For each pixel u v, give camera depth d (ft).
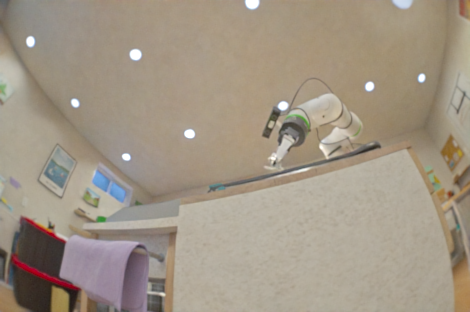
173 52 5.168
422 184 0.586
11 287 1.352
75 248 0.996
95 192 7.687
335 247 0.648
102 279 0.771
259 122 7.573
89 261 0.884
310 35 4.724
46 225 4.491
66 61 4.506
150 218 1.320
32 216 3.943
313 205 0.803
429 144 6.652
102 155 8.696
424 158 6.480
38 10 2.345
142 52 5.011
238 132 7.972
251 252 0.775
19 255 1.964
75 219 6.071
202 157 9.148
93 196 7.434
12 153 3.477
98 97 6.064
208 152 8.884
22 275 1.584
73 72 4.953
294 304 0.564
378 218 0.629
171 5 3.948
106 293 0.718
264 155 9.162
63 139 6.294
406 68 4.894
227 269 0.759
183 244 0.911
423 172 0.615
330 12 3.994
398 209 0.599
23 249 2.006
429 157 6.318
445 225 0.408
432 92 5.402
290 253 0.711
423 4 2.335
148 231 1.258
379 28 3.975
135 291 0.850
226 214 0.941
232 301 0.654
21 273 1.583
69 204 5.985
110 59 4.967
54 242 2.996
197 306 0.676
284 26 4.576
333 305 0.498
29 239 2.269
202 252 0.851
